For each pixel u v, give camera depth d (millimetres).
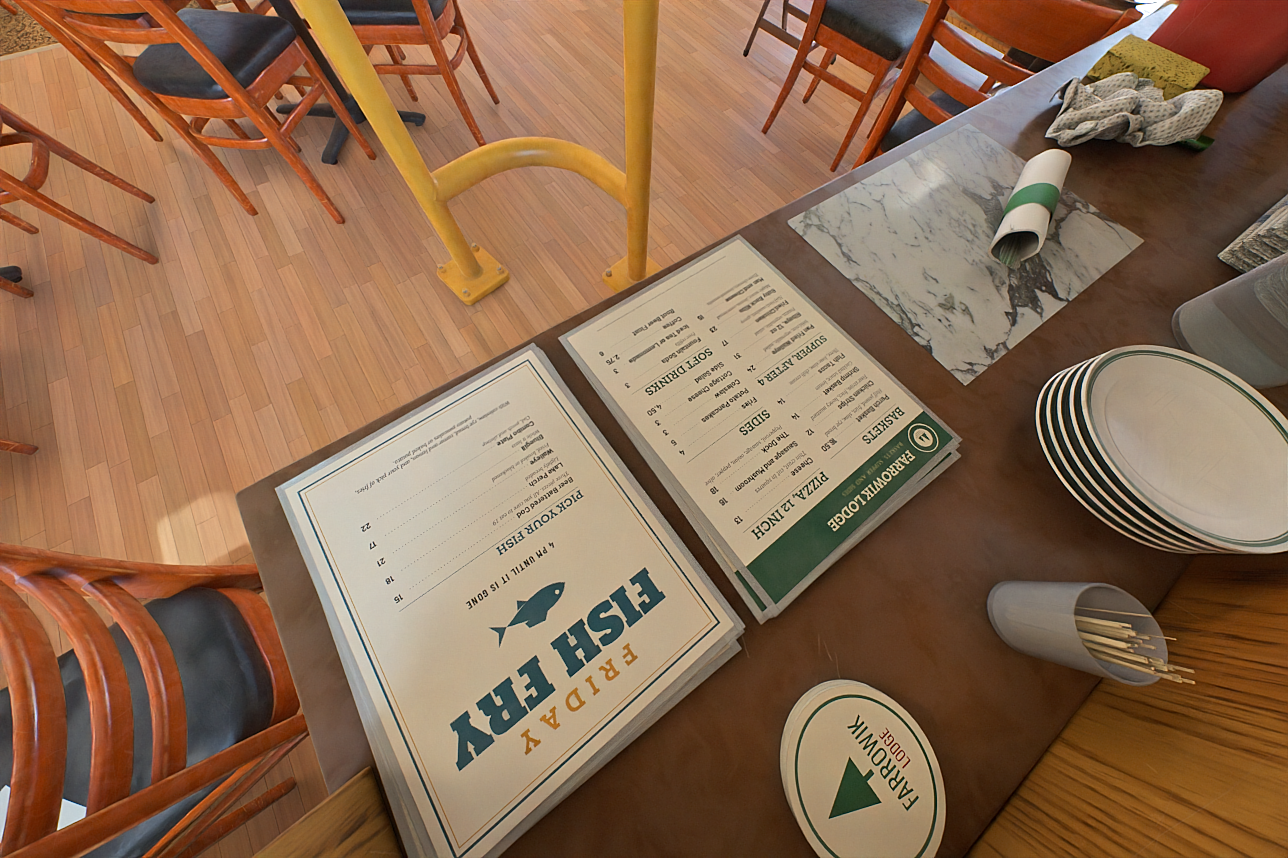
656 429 284
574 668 225
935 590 257
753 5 2315
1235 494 249
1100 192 416
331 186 1616
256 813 791
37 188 1182
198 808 568
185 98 1152
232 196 1574
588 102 1898
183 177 1604
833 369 309
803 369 308
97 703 412
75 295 1367
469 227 1559
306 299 1398
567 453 274
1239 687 198
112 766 398
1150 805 181
